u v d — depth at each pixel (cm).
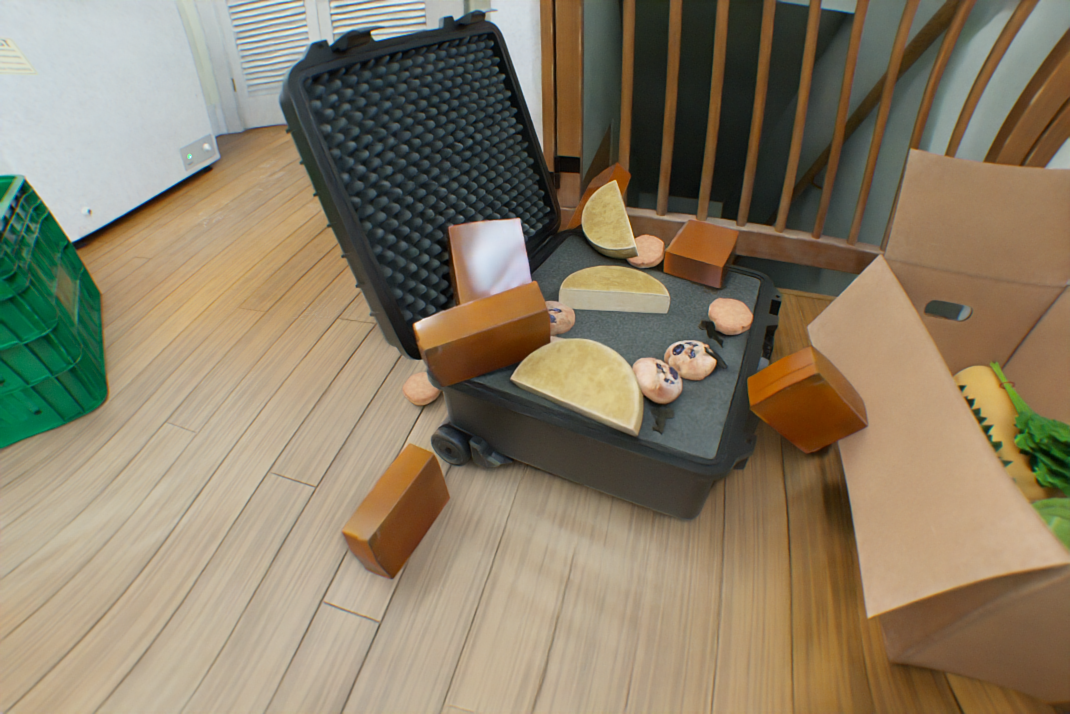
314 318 89.3
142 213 142.4
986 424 52.9
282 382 75.8
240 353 81.6
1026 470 49.0
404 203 56.1
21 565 48.5
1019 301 55.8
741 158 350.9
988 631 31.9
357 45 45.3
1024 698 37.3
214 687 39.3
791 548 51.9
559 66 76.7
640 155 390.7
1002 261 53.5
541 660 43.9
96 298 97.2
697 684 40.8
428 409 71.3
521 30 75.6
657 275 71.9
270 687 39.8
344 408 71.5
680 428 49.4
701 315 64.2
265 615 45.9
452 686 41.6
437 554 53.6
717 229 75.7
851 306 59.8
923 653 36.6
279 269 104.3
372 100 51.2
